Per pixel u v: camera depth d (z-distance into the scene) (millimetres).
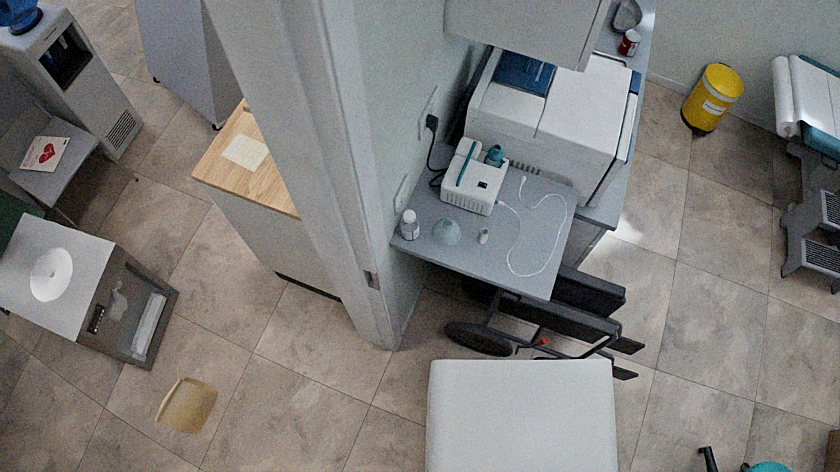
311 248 1675
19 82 1932
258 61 609
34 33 1735
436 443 1215
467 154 1296
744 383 2108
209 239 2385
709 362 2158
